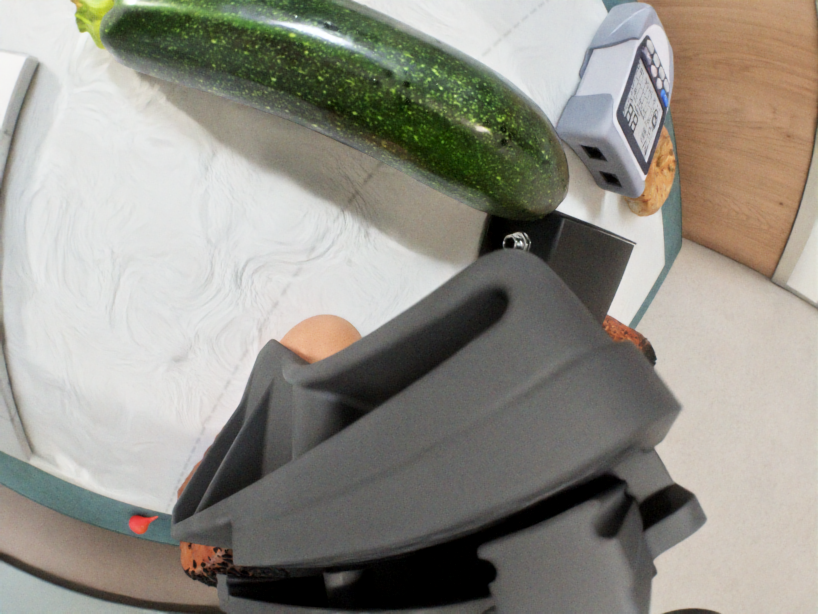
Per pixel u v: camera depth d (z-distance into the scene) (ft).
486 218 0.513
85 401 0.294
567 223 0.409
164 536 0.487
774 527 0.413
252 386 0.319
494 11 0.334
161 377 0.358
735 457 0.756
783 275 0.780
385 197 0.414
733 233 0.985
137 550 0.469
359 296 0.467
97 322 0.277
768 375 0.776
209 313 0.363
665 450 1.037
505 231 0.502
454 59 0.208
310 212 0.375
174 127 0.245
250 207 0.335
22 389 0.211
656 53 0.375
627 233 0.800
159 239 0.291
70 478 0.299
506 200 0.294
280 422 0.223
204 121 0.261
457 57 0.210
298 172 0.344
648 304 1.217
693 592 0.532
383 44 0.185
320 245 0.401
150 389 0.354
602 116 0.400
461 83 0.212
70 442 0.289
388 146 0.249
